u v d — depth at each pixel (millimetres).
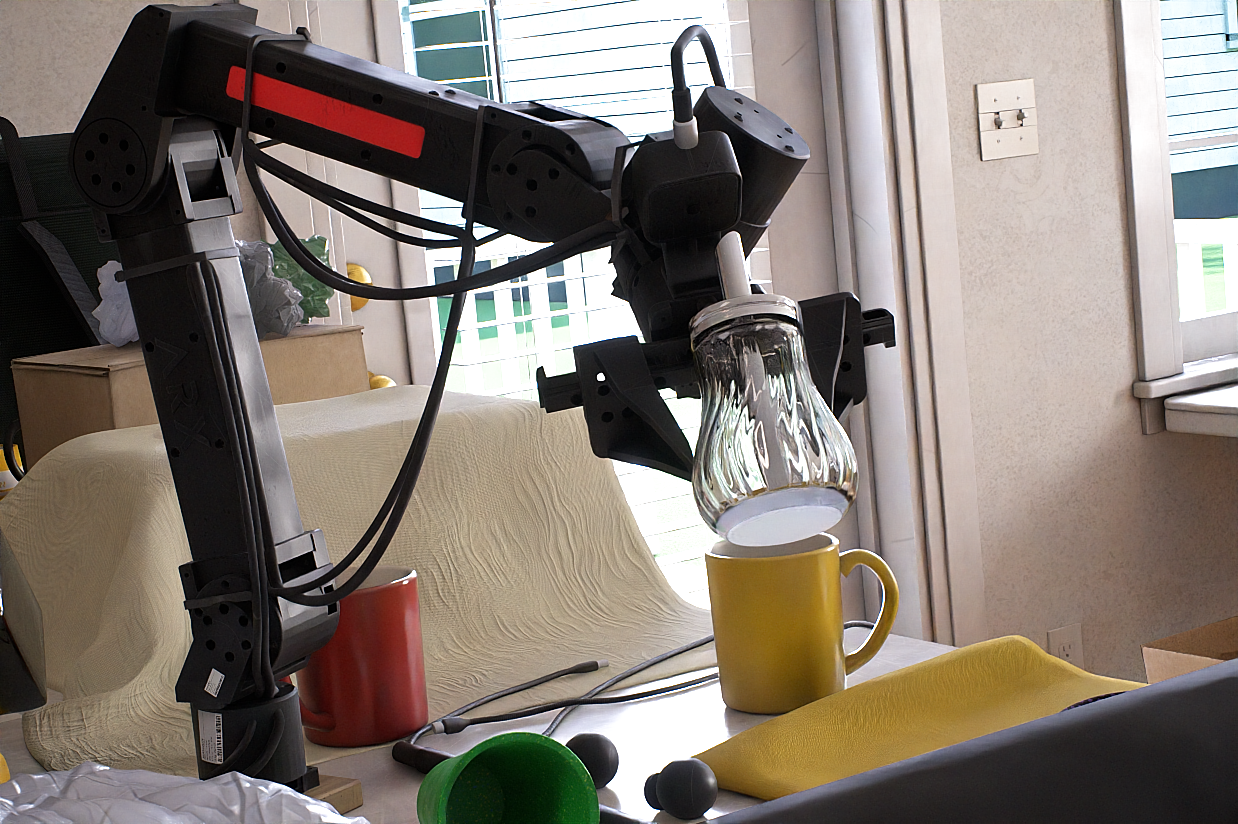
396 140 1271
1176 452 3900
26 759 1596
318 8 3133
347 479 1820
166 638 1684
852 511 3680
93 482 1866
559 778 1254
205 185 1366
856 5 3524
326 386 2250
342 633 1524
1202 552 3947
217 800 1147
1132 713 315
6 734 1668
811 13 3584
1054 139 3713
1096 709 318
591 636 1790
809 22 3583
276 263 2282
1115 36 3772
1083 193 3754
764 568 1507
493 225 1252
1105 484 3815
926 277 3562
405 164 1270
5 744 1641
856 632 1727
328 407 2046
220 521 1353
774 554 1588
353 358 2268
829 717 1434
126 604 1691
